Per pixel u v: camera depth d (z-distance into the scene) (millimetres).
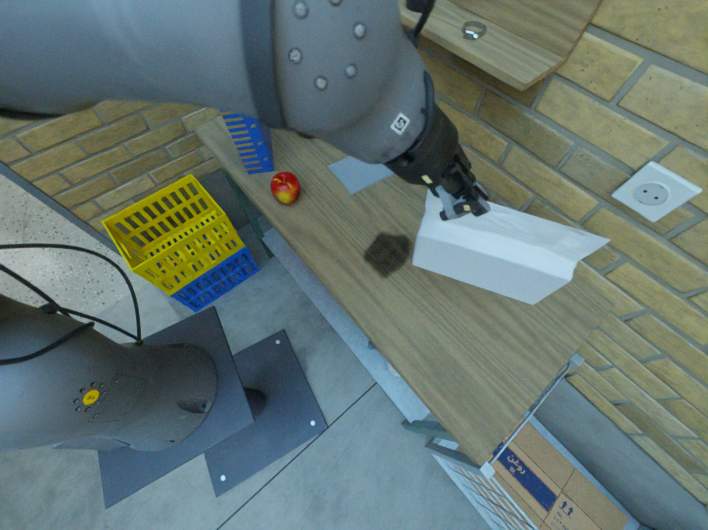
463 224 444
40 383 342
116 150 1087
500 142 688
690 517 909
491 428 571
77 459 1256
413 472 1246
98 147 1042
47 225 1808
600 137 533
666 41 409
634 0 410
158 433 604
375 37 162
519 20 506
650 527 1108
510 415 582
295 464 1255
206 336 778
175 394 602
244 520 1168
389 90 218
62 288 1617
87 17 129
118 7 127
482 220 417
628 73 455
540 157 636
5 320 365
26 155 933
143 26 132
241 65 147
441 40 522
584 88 509
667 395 728
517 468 1188
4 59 144
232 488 1215
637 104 469
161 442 631
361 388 1396
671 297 592
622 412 886
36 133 913
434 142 275
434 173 298
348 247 757
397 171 304
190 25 133
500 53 494
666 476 889
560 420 1169
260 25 133
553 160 618
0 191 1928
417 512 1185
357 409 1355
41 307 436
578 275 729
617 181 549
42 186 1016
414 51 230
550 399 1139
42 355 351
